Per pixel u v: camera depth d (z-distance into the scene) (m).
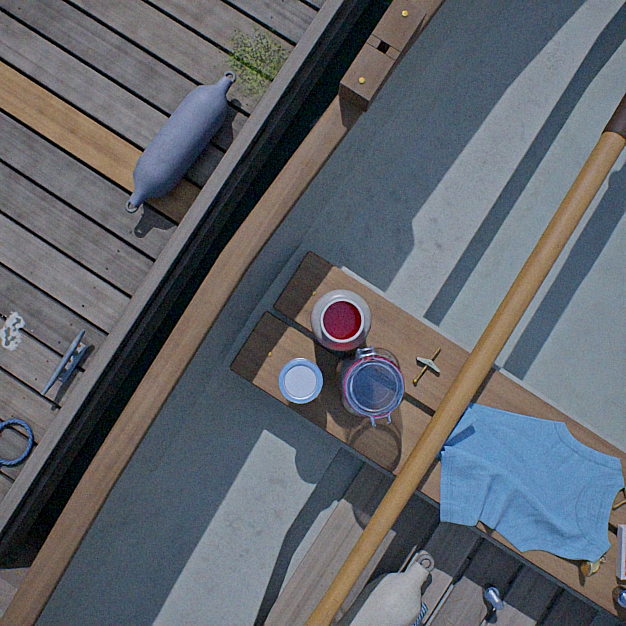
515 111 1.171
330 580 1.196
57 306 1.624
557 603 1.196
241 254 0.887
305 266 1.048
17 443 1.610
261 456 1.145
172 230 1.633
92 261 1.629
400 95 1.063
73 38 1.652
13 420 1.600
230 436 1.146
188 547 1.138
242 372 1.041
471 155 1.168
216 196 1.600
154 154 1.519
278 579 1.218
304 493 1.142
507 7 1.167
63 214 1.633
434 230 1.162
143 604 1.128
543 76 1.174
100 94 1.645
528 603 1.196
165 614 1.133
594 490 1.033
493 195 1.165
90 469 0.860
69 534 0.853
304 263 1.048
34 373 1.617
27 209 1.634
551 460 1.034
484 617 1.197
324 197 1.050
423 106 1.134
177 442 1.059
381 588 1.113
